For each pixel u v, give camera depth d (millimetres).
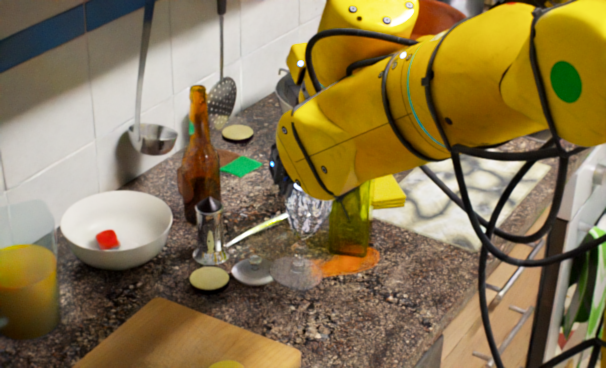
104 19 1597
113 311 1441
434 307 1467
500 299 1668
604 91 664
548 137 1924
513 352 2021
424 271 1545
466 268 1553
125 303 1459
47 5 1478
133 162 1768
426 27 2217
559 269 2018
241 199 1716
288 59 1231
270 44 2039
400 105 879
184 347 1342
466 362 1755
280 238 1616
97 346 1337
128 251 1465
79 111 1610
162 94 1784
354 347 1386
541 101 713
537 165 1838
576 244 2045
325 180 1009
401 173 1803
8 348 1359
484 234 912
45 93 1530
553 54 693
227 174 1788
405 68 877
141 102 1740
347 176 997
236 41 1933
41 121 1540
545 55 700
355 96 946
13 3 1416
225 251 1555
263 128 1943
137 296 1474
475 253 1589
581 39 667
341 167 986
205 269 1517
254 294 1486
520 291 1928
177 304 1424
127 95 1702
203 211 1507
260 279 1506
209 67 1883
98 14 1581
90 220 1590
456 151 840
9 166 1505
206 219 1511
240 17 1923
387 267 1552
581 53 671
